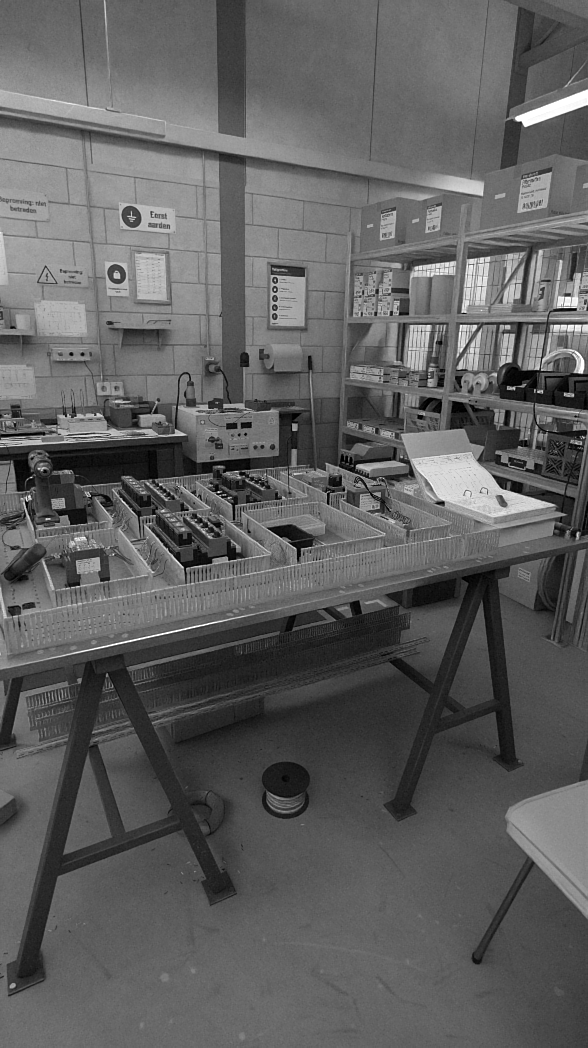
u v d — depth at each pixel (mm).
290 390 4549
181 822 1496
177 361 4076
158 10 3446
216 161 3830
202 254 3953
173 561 1464
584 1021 1349
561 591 2947
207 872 1587
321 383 4661
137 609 1350
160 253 3823
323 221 4289
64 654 1161
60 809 1321
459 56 4428
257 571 1487
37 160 3372
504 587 3559
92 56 3359
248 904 1608
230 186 3909
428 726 1862
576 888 1172
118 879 1673
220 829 1849
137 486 1927
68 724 1805
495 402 3165
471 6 4360
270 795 1914
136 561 1484
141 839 1458
